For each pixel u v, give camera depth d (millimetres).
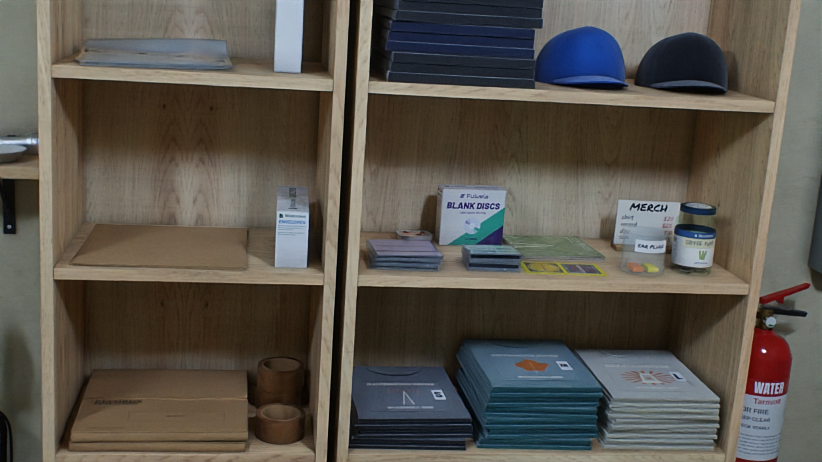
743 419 2552
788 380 2551
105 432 2098
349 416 2145
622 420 2255
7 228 2353
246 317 2454
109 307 2404
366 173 2415
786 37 2088
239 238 2278
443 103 2402
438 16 1998
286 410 2266
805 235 2632
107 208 2353
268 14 2304
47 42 1900
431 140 2418
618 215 2415
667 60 2212
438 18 1999
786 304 2668
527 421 2225
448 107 2406
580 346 2587
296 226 2085
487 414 2218
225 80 1962
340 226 2236
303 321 2475
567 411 2234
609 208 2516
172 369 2433
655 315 2596
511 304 2537
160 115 2322
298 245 2094
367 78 1993
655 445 2287
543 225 2503
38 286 2398
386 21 2086
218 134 2349
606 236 2531
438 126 2413
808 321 2688
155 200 2363
